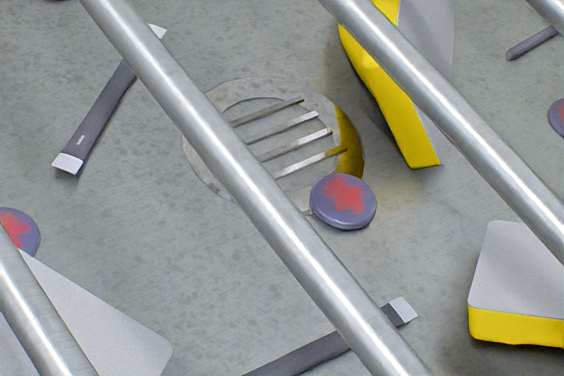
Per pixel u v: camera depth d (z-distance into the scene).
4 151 0.531
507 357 0.510
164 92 0.216
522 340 0.483
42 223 0.509
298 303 0.508
